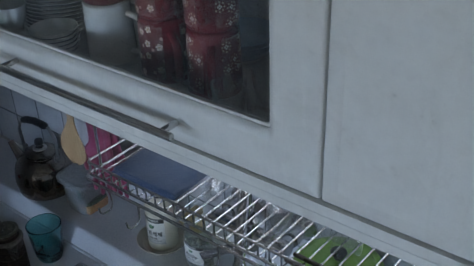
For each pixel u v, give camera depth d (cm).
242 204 117.7
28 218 176.6
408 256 74.0
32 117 165.3
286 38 70.0
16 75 102.3
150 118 91.7
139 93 90.7
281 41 70.6
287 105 74.2
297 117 74.0
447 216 67.0
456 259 69.3
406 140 66.0
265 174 82.3
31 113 181.4
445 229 67.9
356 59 65.5
